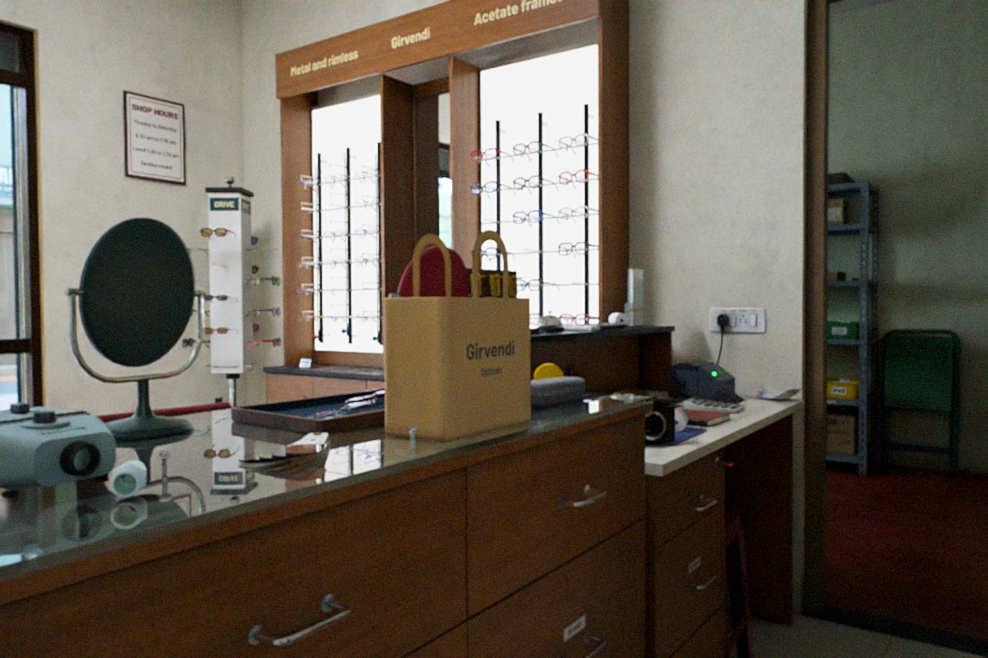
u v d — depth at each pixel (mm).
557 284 2964
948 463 4587
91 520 3607
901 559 3120
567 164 2997
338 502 773
